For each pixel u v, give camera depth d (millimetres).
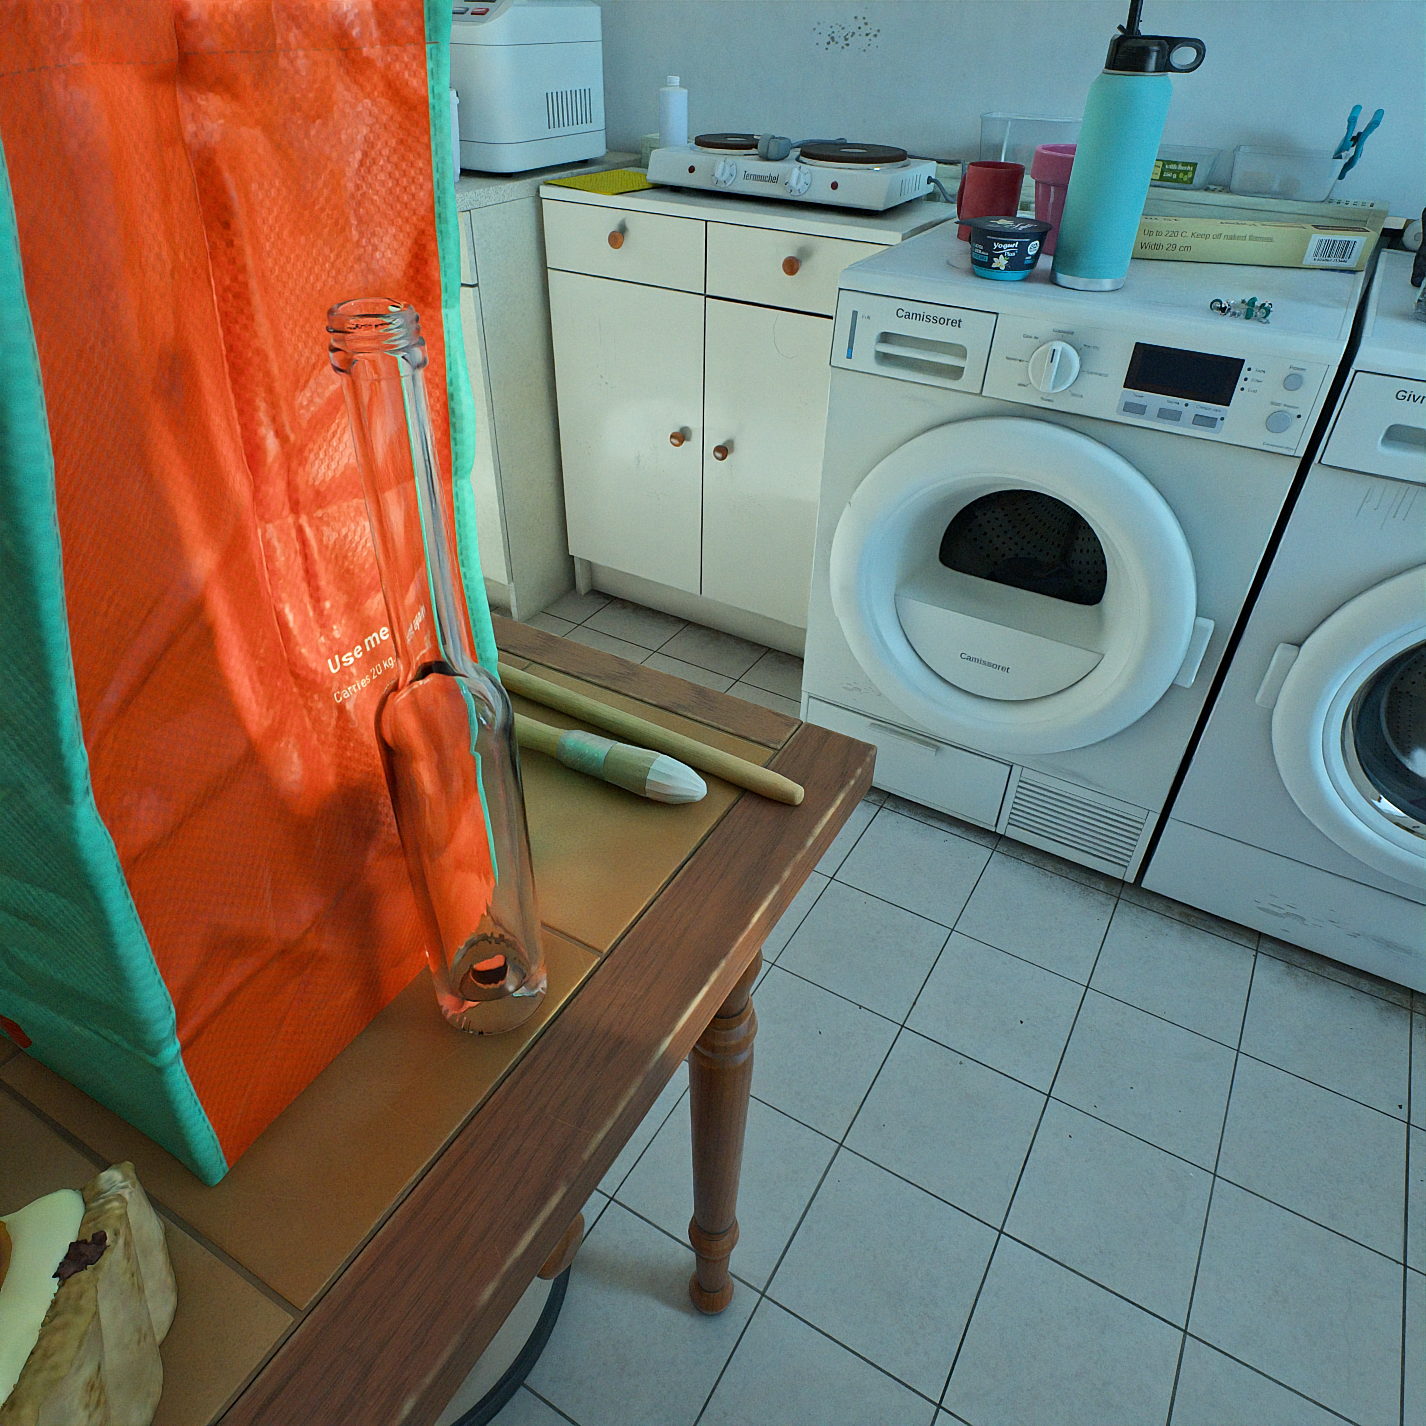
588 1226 1128
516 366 1895
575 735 605
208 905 360
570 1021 467
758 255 1623
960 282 1248
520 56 1667
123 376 284
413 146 373
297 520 377
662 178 1707
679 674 2032
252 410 350
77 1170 405
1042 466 1237
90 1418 304
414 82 365
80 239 262
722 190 1665
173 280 300
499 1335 940
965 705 1498
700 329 1749
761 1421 978
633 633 2157
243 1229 387
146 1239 352
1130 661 1314
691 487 1938
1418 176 1454
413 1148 416
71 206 258
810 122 1854
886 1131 1228
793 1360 1022
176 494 315
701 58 1897
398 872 451
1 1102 429
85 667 291
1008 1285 1085
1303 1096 1278
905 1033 1344
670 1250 1108
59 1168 406
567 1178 406
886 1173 1185
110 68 266
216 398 334
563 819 581
